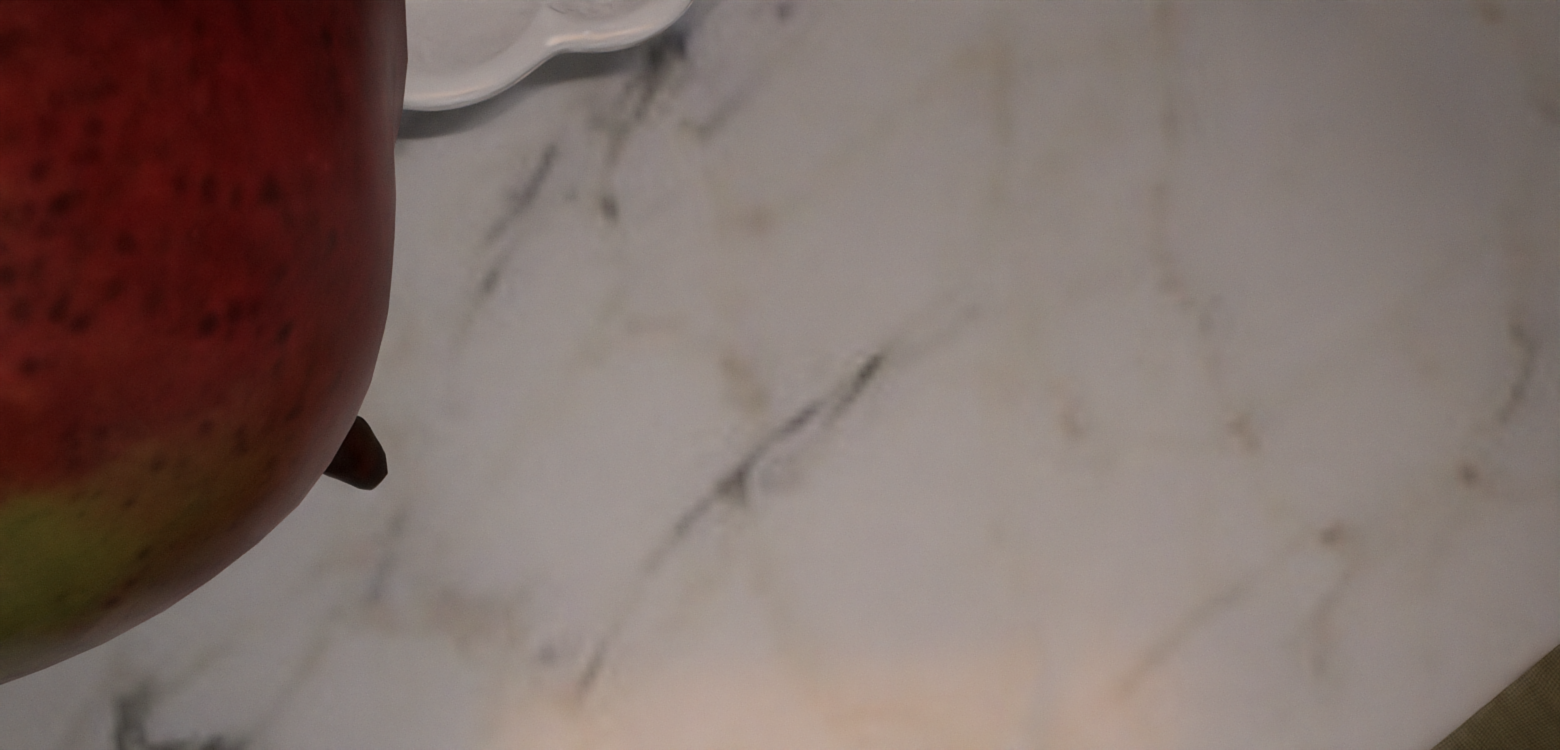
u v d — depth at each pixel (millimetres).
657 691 539
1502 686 540
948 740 539
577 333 544
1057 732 539
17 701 539
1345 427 543
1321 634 540
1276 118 548
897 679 540
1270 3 549
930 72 548
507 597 540
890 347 544
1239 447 543
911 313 545
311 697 539
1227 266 546
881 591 541
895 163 547
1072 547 541
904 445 543
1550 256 546
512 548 541
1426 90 548
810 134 547
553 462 542
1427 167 547
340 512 542
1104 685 540
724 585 541
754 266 545
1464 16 549
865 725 539
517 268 545
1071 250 546
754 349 544
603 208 546
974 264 545
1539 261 546
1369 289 545
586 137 547
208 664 539
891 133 547
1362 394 544
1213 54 549
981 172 547
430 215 546
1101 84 548
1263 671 540
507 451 542
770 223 546
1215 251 546
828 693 539
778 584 541
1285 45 549
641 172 547
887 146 547
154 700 539
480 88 533
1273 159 547
